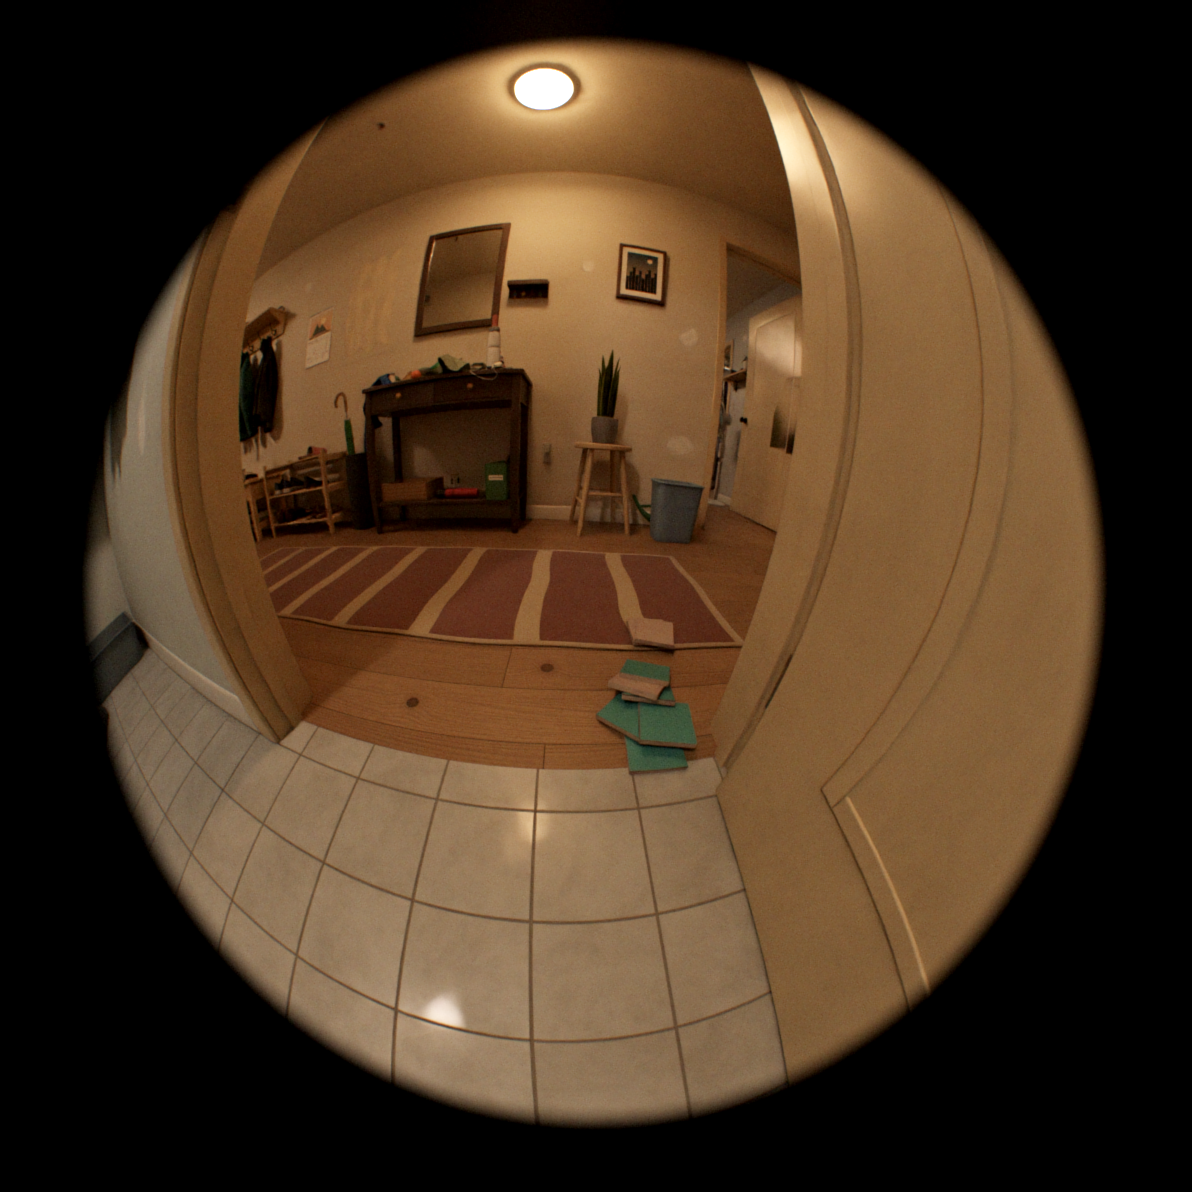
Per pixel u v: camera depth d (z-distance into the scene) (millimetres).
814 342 210
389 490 1334
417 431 1480
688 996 110
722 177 628
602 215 966
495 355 1150
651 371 1457
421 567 1016
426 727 430
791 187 109
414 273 1011
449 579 944
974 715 57
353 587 825
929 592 104
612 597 917
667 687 548
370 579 891
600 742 454
